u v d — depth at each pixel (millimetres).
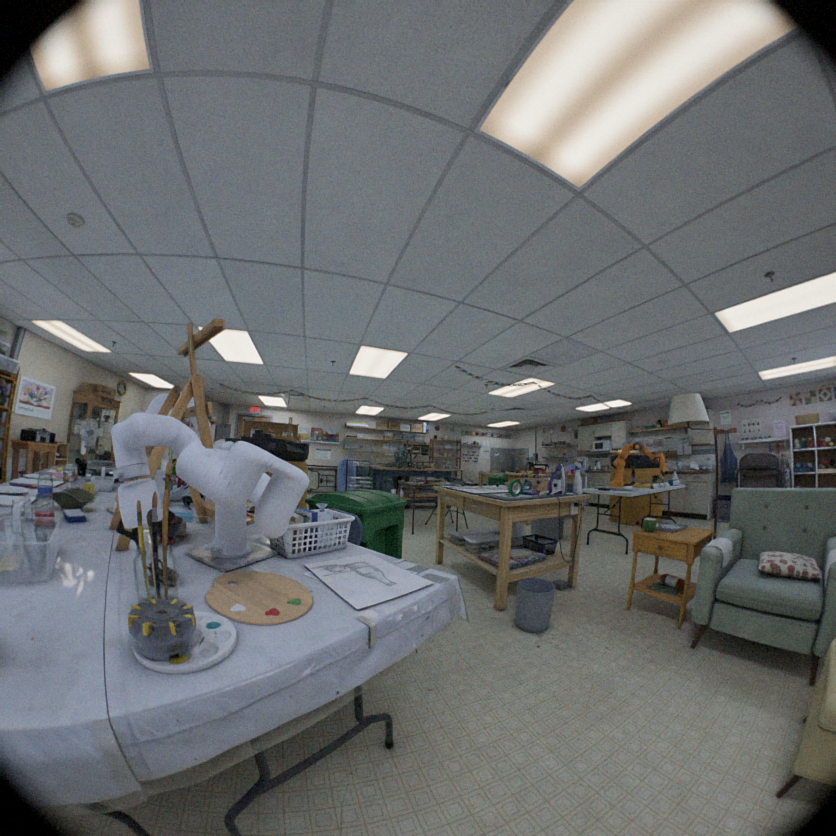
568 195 1044
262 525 542
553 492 2076
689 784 302
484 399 5536
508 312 2247
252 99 585
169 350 2961
